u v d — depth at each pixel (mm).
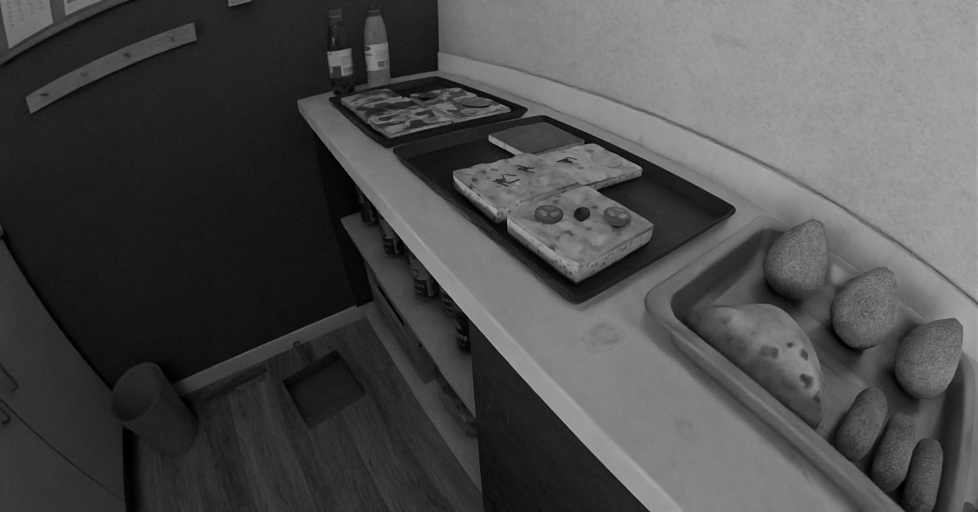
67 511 441
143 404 976
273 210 1103
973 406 179
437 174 539
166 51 663
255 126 934
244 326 1232
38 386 528
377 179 531
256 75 859
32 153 508
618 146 647
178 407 978
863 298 270
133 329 942
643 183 537
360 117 739
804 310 340
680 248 418
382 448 1120
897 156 325
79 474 559
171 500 852
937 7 199
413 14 1021
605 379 286
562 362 299
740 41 450
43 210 591
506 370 359
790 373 248
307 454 1074
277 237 1157
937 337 213
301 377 1279
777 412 212
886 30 271
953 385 222
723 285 366
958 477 140
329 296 1404
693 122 578
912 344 238
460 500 1005
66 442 563
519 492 492
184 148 829
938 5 196
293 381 1259
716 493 210
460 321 733
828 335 312
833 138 396
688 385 279
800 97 413
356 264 1326
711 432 246
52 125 525
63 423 583
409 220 449
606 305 348
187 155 844
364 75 1051
